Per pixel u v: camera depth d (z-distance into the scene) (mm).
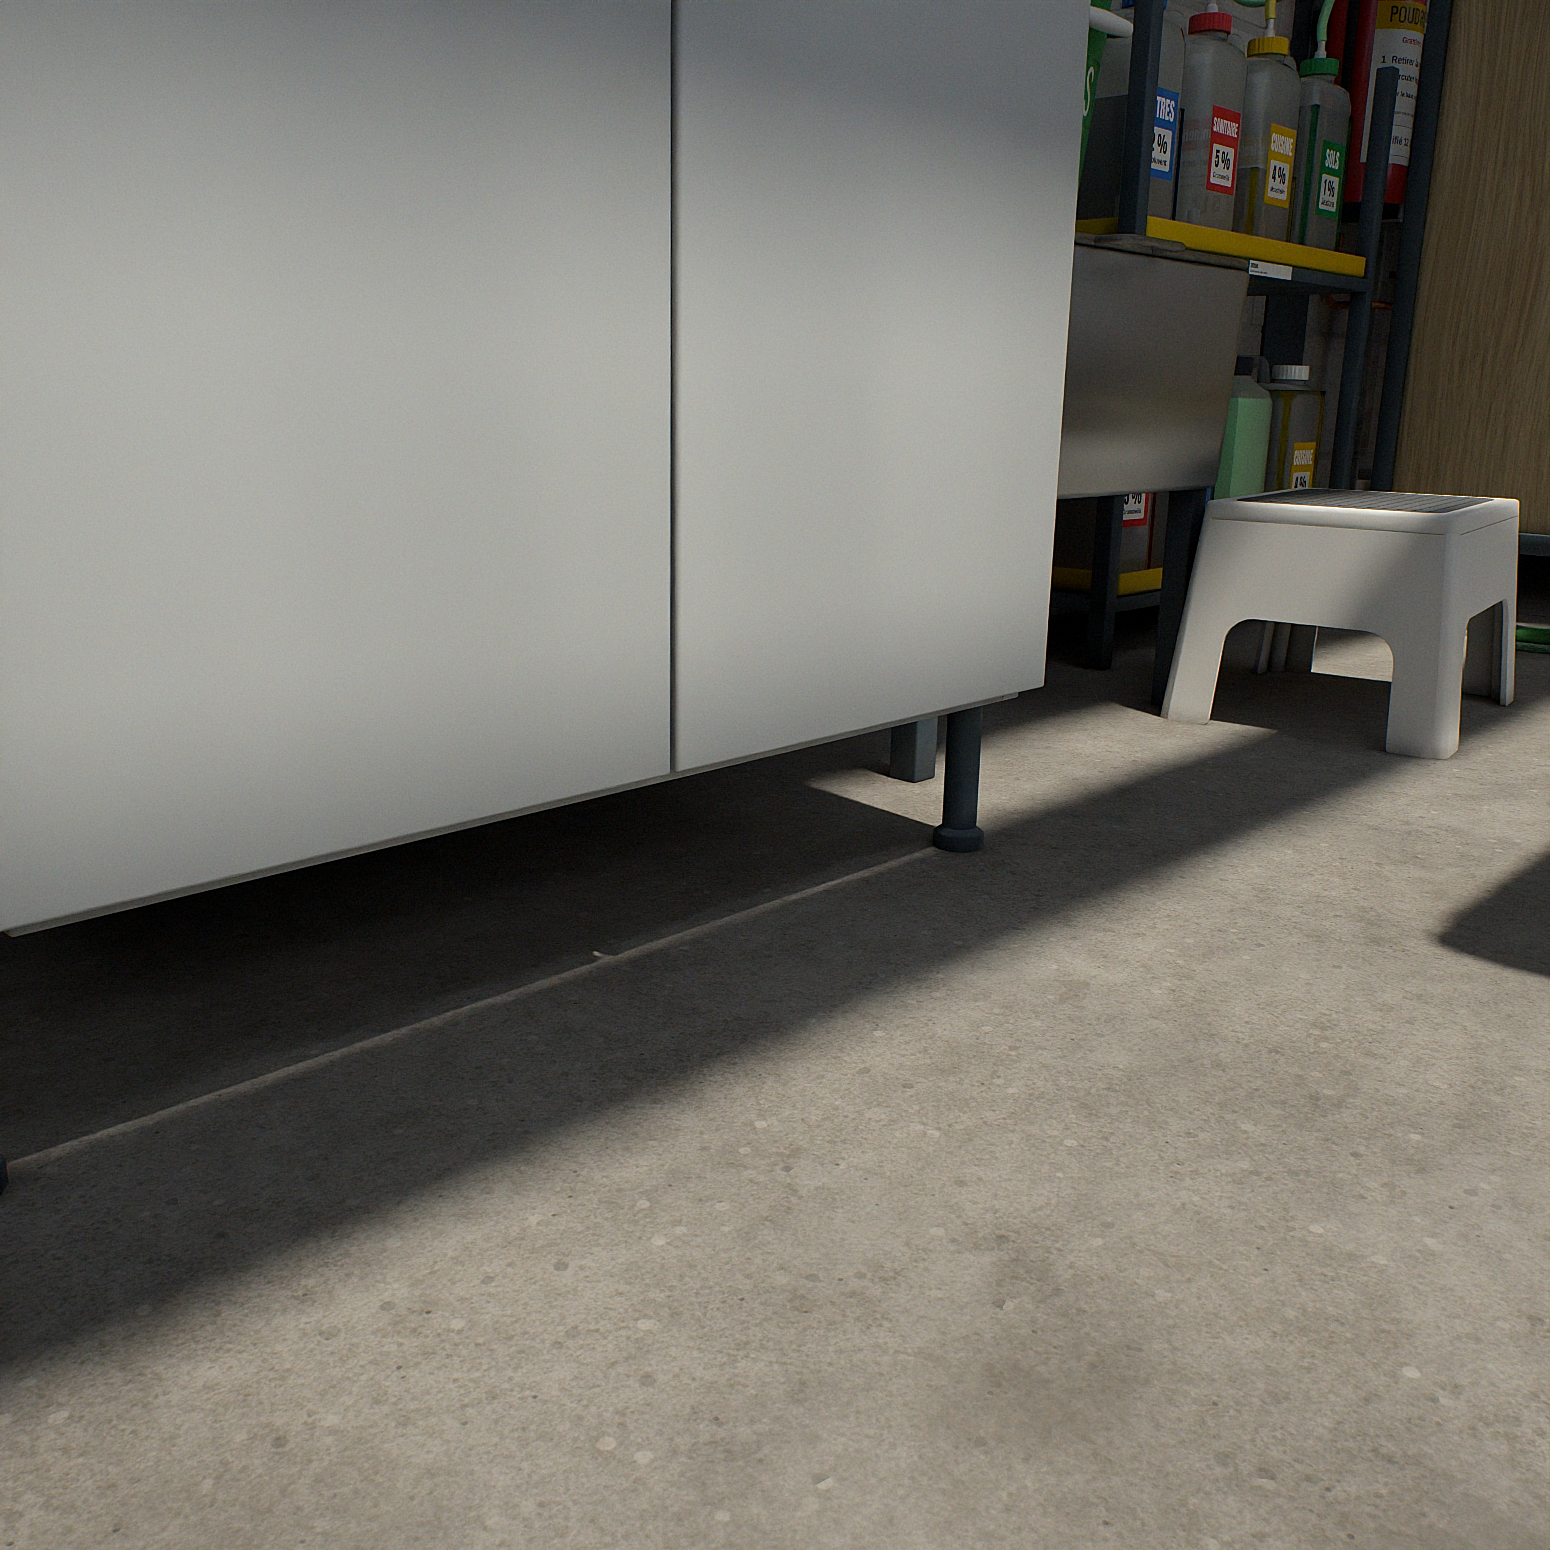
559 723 722
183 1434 473
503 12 624
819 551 838
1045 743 1428
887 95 807
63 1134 657
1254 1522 446
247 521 584
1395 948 914
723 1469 463
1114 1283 564
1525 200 2046
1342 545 1426
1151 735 1471
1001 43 870
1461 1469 470
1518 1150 671
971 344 904
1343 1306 553
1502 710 1626
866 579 874
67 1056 732
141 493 552
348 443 610
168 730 577
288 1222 593
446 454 646
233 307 564
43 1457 462
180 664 576
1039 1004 819
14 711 533
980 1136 673
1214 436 1509
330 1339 521
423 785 670
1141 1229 601
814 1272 567
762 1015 797
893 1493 454
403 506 635
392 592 639
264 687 604
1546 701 1680
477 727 686
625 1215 603
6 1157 637
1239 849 1107
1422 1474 467
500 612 683
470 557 665
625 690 750
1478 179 2083
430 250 621
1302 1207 620
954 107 850
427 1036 763
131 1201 605
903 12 804
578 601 716
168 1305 538
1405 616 1399
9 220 501
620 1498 450
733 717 813
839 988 835
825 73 769
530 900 966
